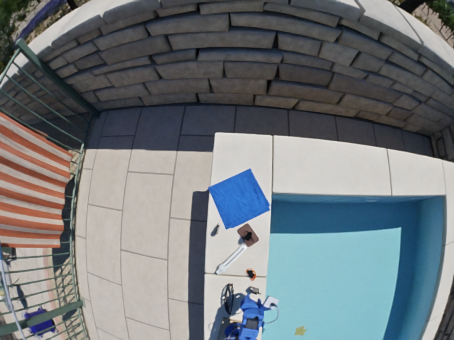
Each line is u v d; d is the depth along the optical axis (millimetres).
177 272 1138
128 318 1024
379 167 771
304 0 513
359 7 502
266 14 638
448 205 722
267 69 996
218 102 1380
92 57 765
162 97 1297
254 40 790
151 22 648
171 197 1253
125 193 1253
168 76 1059
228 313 592
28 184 664
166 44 796
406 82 816
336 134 1367
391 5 546
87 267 1102
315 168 766
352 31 640
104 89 1127
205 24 688
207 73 1047
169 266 1146
